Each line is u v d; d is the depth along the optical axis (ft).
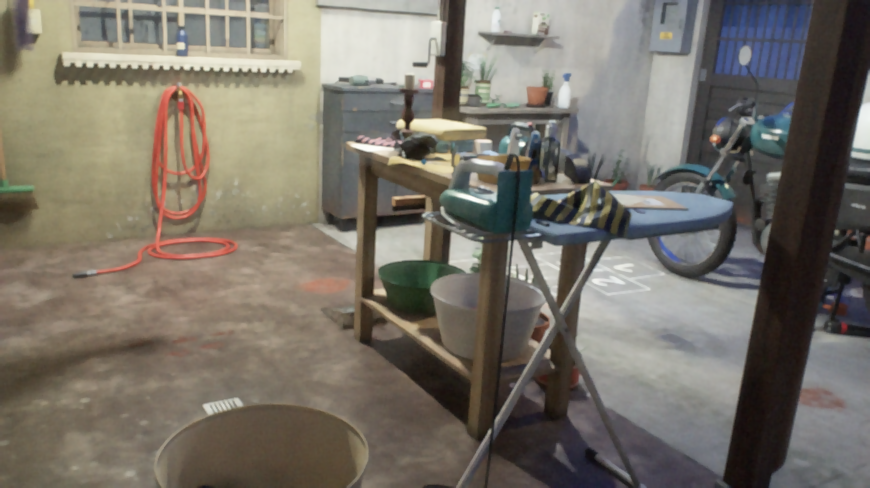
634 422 8.262
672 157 19.842
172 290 11.511
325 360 9.367
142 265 12.611
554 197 6.096
